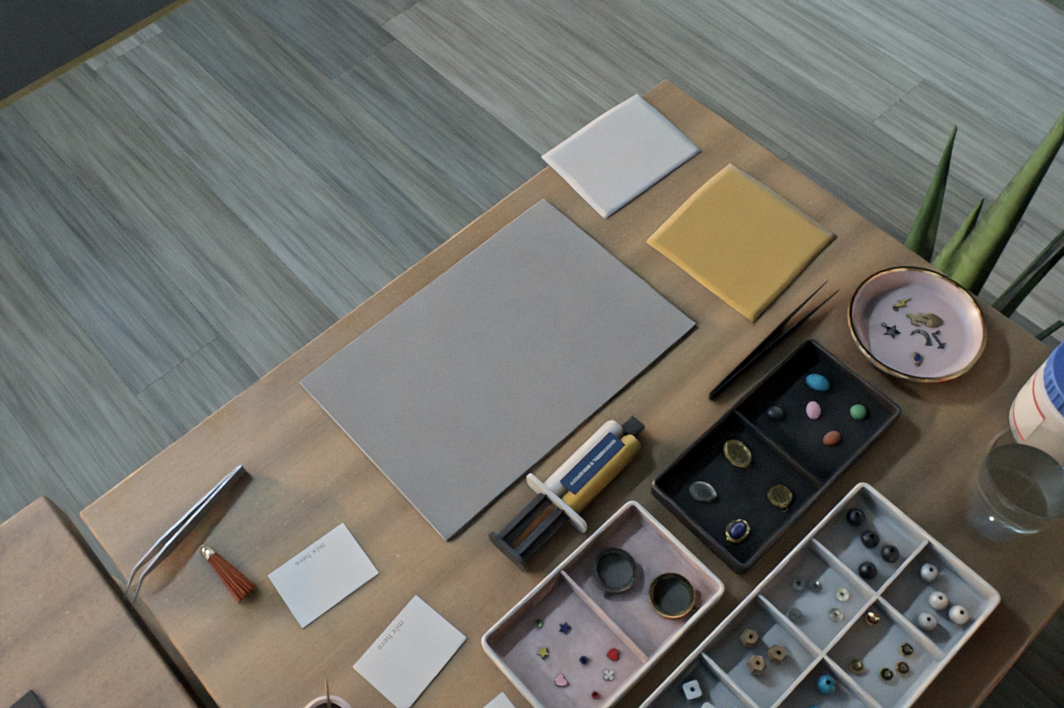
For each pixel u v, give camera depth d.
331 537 0.685
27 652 0.654
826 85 2.107
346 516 0.694
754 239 0.801
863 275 0.781
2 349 1.844
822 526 0.658
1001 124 2.035
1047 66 2.113
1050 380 0.648
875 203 1.944
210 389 1.785
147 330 1.854
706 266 0.789
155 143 2.090
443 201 1.985
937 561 0.658
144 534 0.692
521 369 0.745
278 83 2.167
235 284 1.900
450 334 0.763
